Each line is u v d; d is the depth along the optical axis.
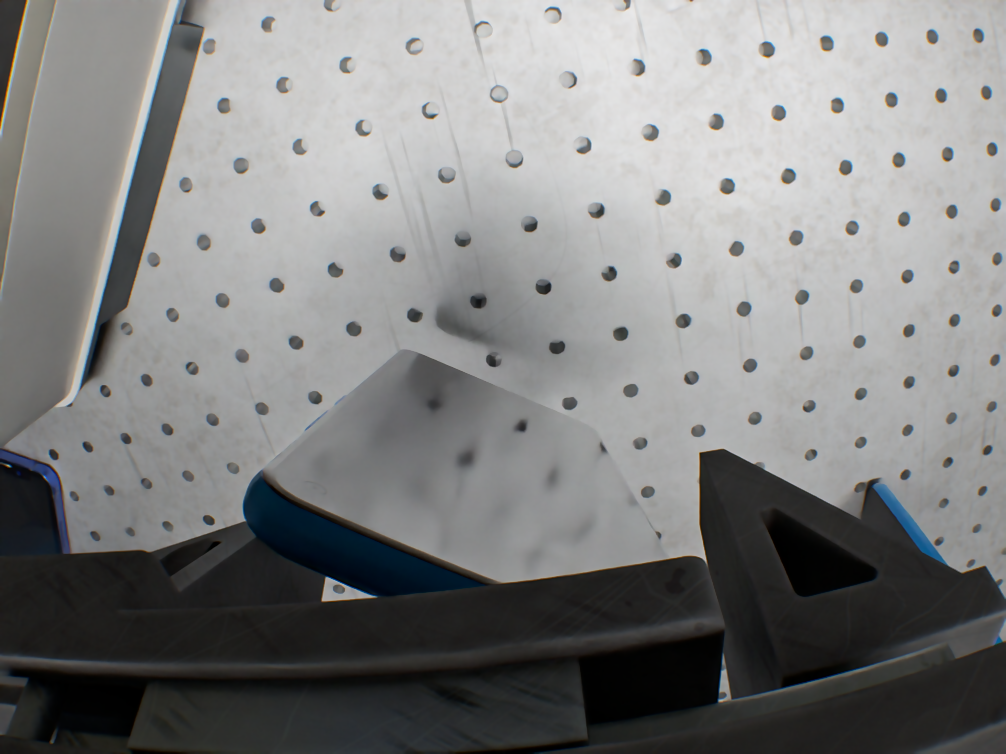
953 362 0.288
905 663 0.053
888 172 0.256
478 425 0.178
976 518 0.323
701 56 0.252
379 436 0.134
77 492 0.318
